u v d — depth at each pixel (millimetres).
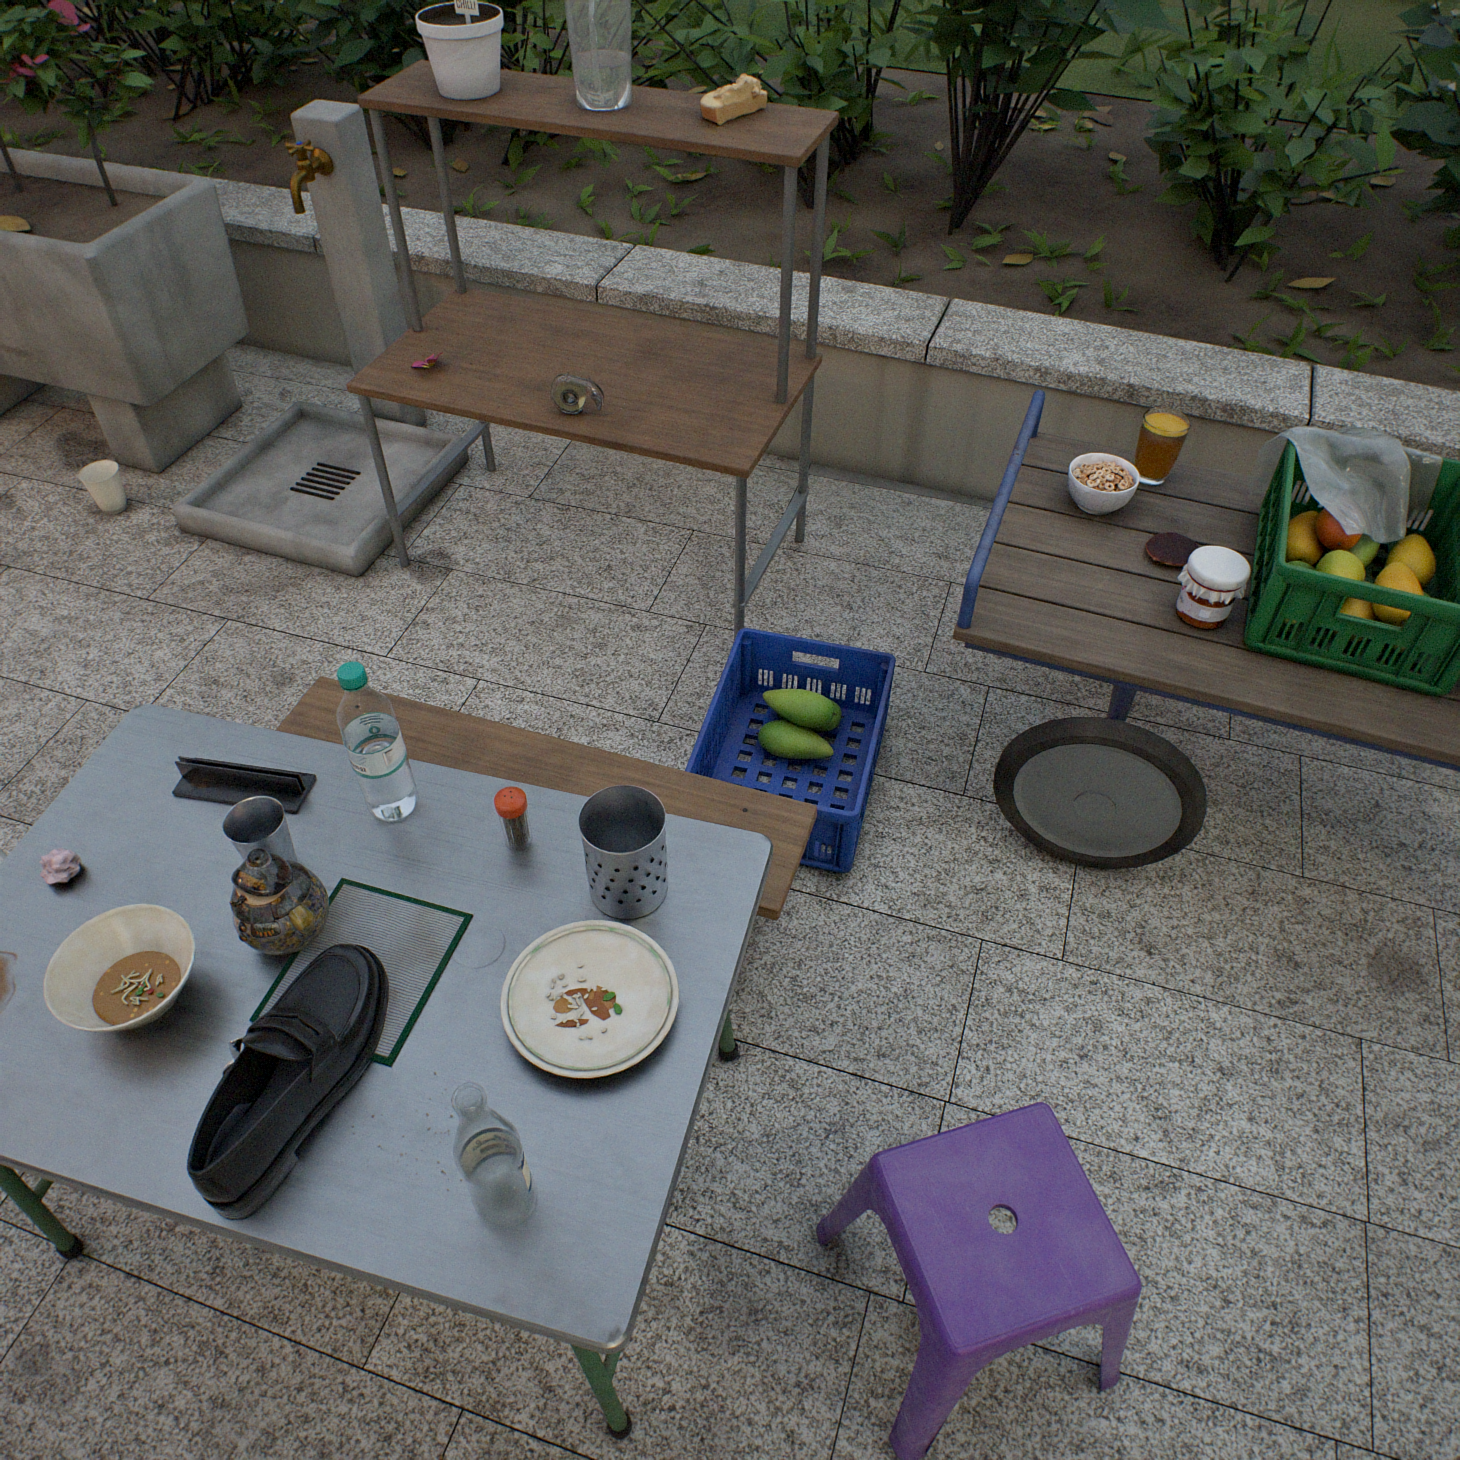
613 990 1242
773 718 2232
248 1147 1052
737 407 2167
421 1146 1131
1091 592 1859
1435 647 1637
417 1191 1101
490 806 1428
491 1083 1177
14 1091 1168
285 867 1229
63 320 2515
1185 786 1777
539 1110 1157
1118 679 1748
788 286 2007
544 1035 1204
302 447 2841
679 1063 1192
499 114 1966
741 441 2088
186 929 1232
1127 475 1971
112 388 2624
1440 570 1854
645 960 1259
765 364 2275
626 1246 1066
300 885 1239
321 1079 1128
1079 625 1804
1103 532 1968
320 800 1435
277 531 2550
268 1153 1074
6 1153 1124
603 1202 1094
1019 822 1972
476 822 1411
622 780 1746
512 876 1355
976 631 1795
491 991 1251
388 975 1261
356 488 2719
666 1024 1197
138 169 2640
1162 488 2056
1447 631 1613
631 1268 1052
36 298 2494
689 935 1299
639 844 1356
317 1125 1146
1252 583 1838
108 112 2485
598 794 1279
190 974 1264
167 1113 1154
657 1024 1202
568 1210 1089
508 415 2151
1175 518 1995
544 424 2129
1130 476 1969
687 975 1264
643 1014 1221
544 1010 1225
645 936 1269
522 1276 1047
